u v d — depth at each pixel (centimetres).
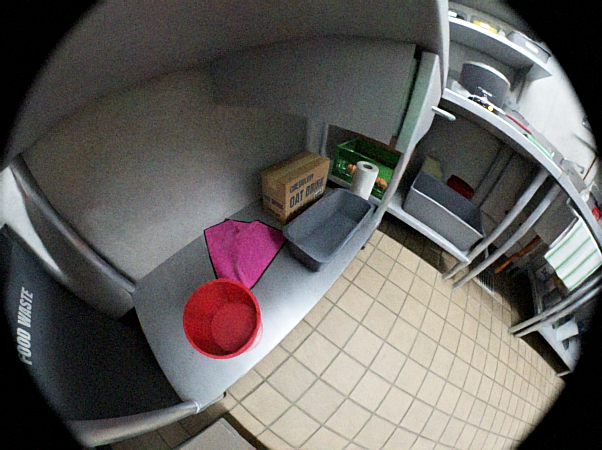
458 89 33.3
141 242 47.8
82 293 29.2
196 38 10.0
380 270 88.5
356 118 18.9
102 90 12.2
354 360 58.1
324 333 66.2
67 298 18.8
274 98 24.9
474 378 40.3
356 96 16.9
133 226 42.7
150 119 31.2
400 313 71.7
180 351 36.4
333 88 18.0
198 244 63.2
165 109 33.0
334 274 58.9
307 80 19.3
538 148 18.2
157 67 16.8
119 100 20.8
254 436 34.0
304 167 64.9
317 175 70.5
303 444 32.8
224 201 72.6
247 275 56.3
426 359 54.4
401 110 15.1
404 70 11.3
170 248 60.5
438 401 38.4
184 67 26.0
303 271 59.1
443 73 13.8
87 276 30.7
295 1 5.3
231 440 22.7
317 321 69.8
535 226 33.4
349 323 69.3
